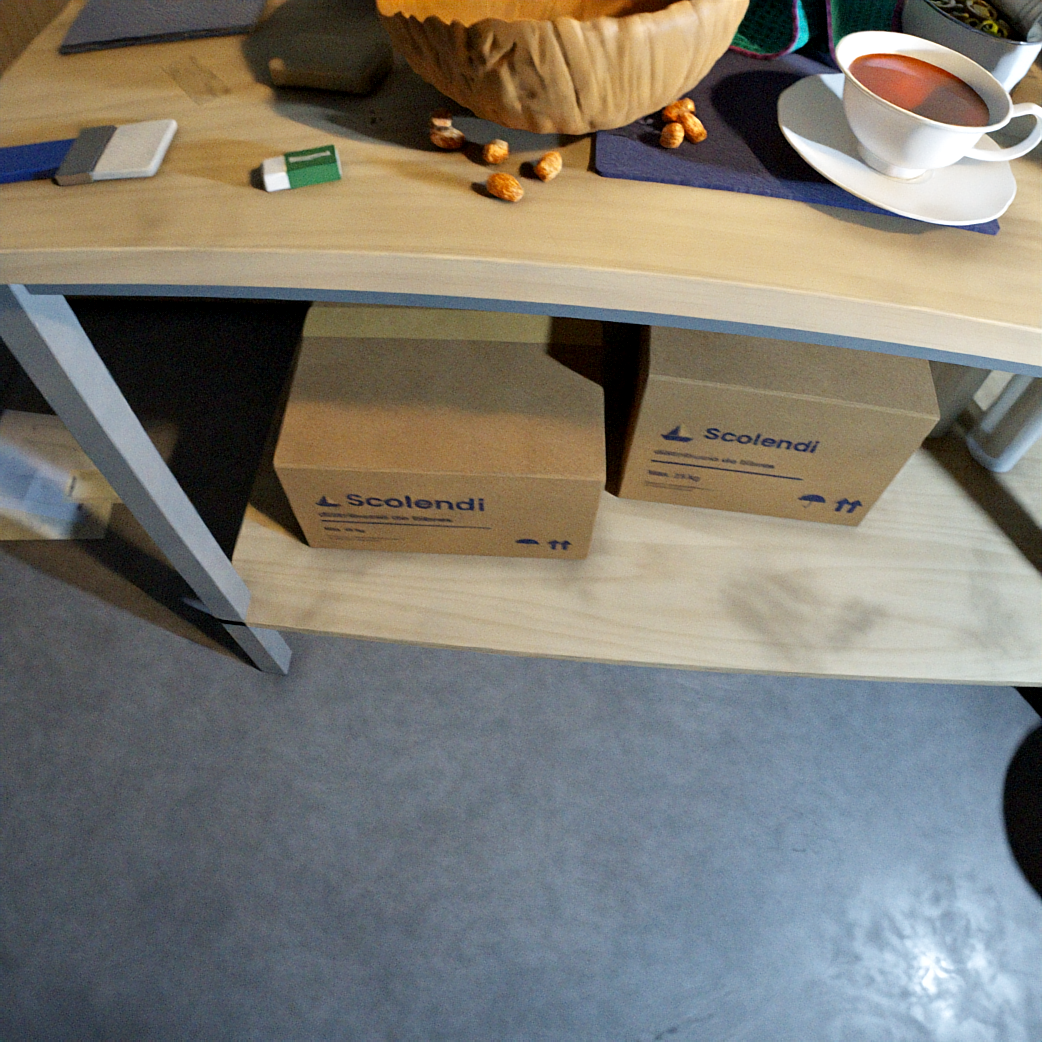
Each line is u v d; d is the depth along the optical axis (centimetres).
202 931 95.8
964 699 113.0
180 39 49.2
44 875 98.1
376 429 85.8
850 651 94.4
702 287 37.4
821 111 42.7
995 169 40.1
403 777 107.6
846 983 92.8
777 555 101.1
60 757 106.9
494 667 116.0
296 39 45.2
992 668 92.9
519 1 44.5
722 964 94.8
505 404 87.7
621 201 39.7
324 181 40.2
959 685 114.2
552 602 97.6
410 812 105.2
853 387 82.3
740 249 38.1
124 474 65.6
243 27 49.4
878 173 40.5
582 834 103.9
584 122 36.9
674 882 100.5
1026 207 41.5
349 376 89.5
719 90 45.2
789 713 112.5
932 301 36.8
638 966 94.9
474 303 45.6
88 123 44.4
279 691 113.5
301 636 117.9
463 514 91.2
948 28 44.2
